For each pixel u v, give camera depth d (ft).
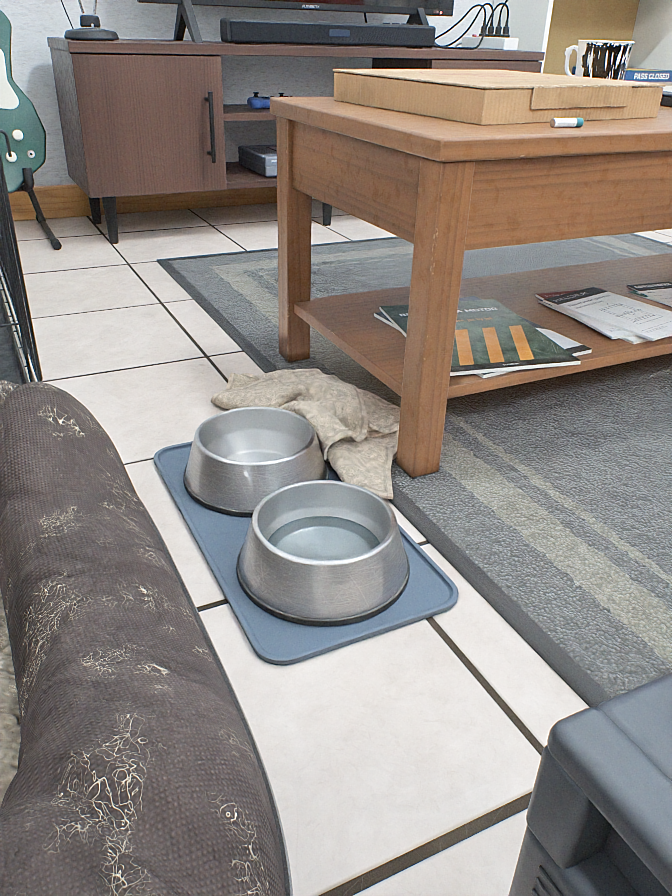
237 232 6.976
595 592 2.584
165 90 5.952
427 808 1.866
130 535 2.174
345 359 4.343
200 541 2.751
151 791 1.250
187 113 6.107
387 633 2.403
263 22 6.071
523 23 7.893
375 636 2.389
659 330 3.764
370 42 6.539
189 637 1.894
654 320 3.896
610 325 3.840
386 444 3.393
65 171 7.123
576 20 8.790
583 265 4.934
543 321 3.945
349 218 7.633
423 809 1.863
